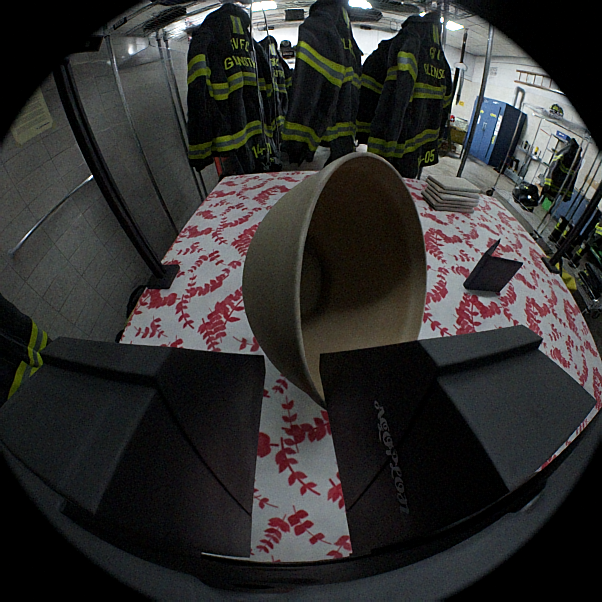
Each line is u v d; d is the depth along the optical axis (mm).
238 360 53
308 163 2987
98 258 817
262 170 1606
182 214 1578
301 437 221
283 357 90
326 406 87
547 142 2034
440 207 498
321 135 744
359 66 669
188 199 1628
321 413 237
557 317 271
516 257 391
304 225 68
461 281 349
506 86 2375
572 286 941
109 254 893
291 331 73
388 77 548
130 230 278
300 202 75
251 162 957
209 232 476
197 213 544
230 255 418
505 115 2617
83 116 124
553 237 1439
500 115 2743
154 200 1206
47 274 518
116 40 340
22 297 395
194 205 1741
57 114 323
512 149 3267
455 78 618
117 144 757
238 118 758
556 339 242
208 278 383
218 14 340
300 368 77
